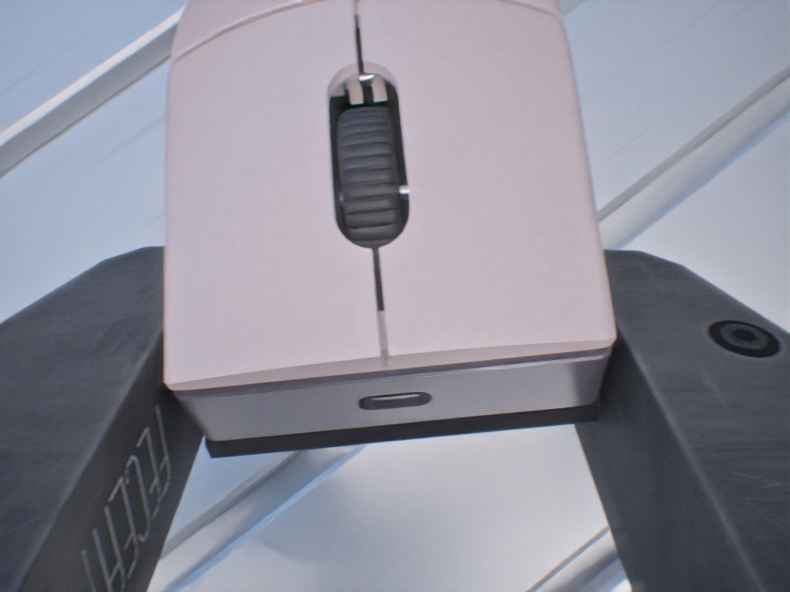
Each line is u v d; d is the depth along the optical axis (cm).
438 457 15.9
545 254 8.2
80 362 8.0
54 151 18.3
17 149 19.1
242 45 9.6
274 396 8.4
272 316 8.1
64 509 6.1
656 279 9.9
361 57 13.9
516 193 8.4
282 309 8.1
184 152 9.3
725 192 16.8
